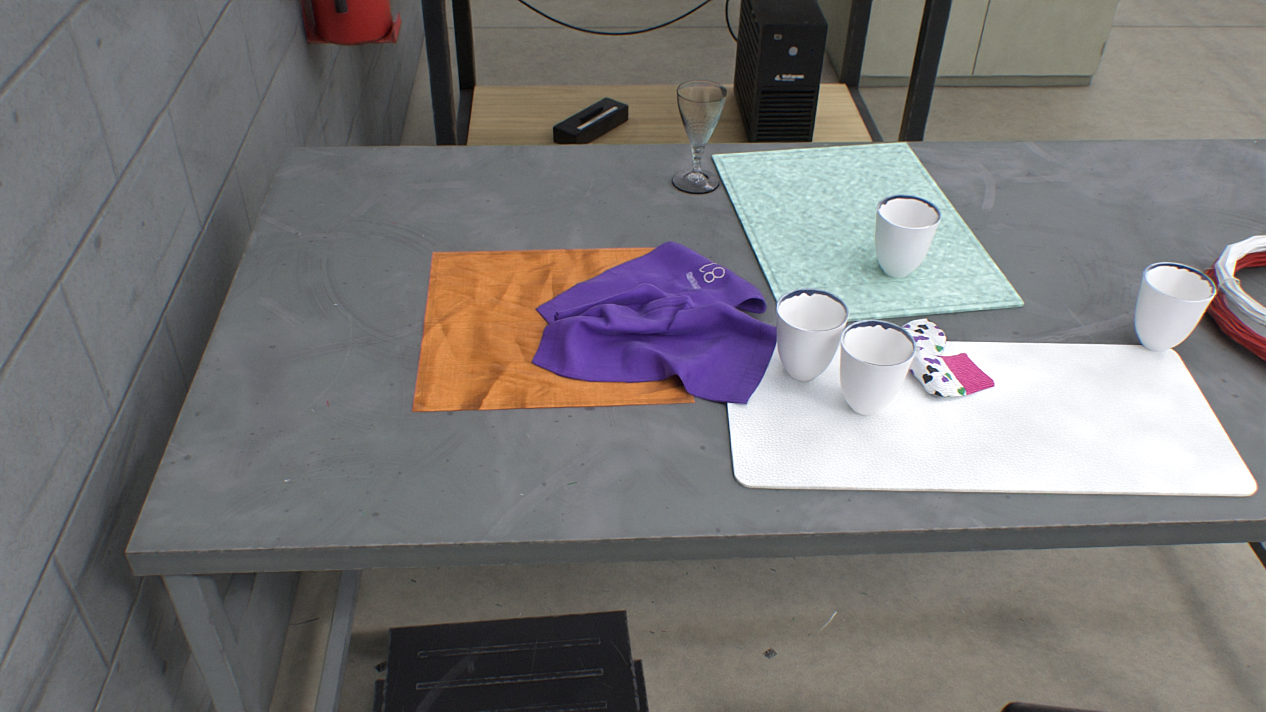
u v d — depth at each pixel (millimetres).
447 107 2642
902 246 1342
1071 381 1243
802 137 2967
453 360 1256
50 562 1085
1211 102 3742
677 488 1106
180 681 1433
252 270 1390
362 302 1341
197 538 1042
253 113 1818
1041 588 2080
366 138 2834
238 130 1734
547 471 1121
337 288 1363
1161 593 2076
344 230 1466
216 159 1622
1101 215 1534
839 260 1426
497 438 1158
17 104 1036
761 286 1384
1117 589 2082
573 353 1245
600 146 1663
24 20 1053
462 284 1372
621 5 4315
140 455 1316
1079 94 3769
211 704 1552
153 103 1379
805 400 1209
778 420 1183
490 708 1683
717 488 1107
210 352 1260
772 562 2118
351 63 2654
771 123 2934
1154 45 4114
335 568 1057
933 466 1132
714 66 3887
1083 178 1615
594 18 4207
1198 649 1977
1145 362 1273
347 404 1195
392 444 1147
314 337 1286
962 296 1368
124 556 1263
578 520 1069
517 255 1426
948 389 1207
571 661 1752
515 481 1109
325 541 1042
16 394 1025
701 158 1639
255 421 1171
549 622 1811
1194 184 1608
